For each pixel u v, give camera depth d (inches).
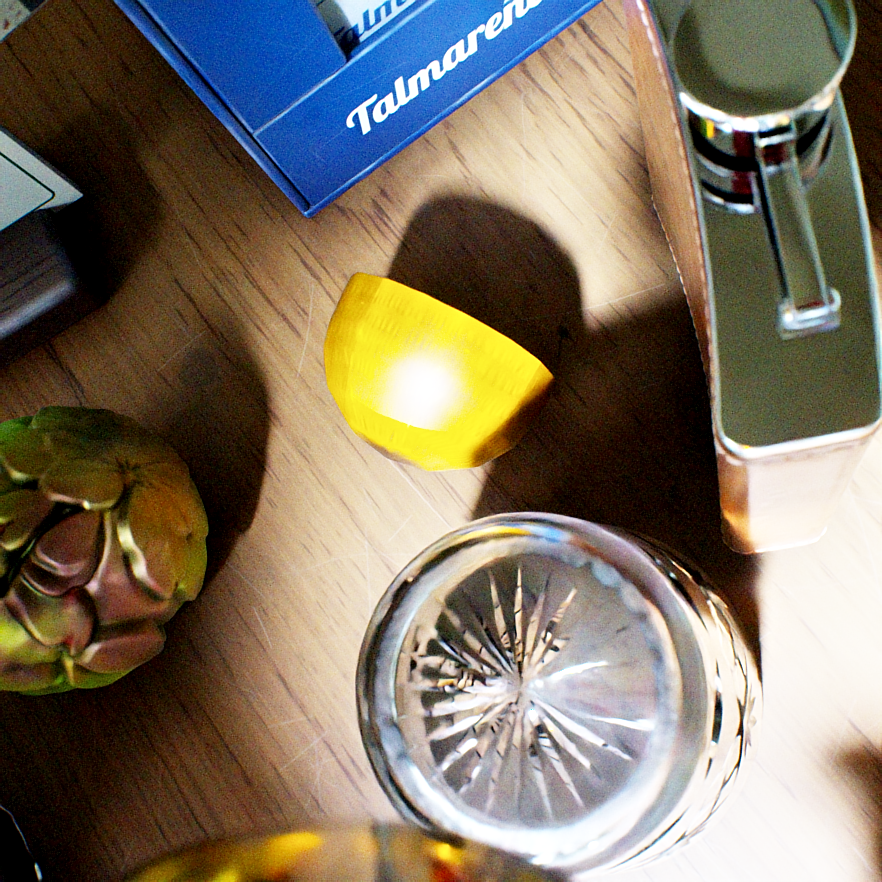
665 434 10.67
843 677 9.80
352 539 11.30
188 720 11.35
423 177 11.99
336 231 12.13
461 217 11.76
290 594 11.35
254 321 12.16
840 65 5.63
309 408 11.75
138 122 13.16
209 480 11.89
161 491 9.85
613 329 11.04
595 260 11.25
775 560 10.16
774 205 5.93
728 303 6.13
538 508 10.85
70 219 13.12
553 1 11.36
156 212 12.82
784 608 10.05
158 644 10.19
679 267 10.47
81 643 9.51
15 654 9.48
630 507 10.61
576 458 10.86
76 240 12.76
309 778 10.88
